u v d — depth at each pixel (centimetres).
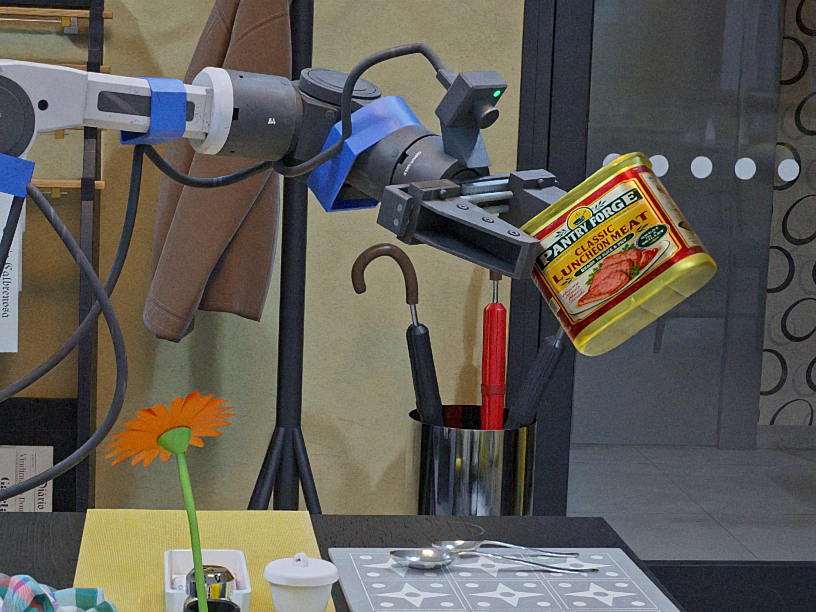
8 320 337.9
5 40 360.7
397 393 379.3
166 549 169.9
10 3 356.0
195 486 377.0
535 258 116.8
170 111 124.2
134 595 155.5
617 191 115.6
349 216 373.2
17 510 367.9
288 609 147.9
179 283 322.8
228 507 378.3
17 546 169.4
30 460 367.6
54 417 368.5
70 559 165.9
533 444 362.6
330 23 367.6
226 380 374.8
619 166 115.9
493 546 175.8
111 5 362.2
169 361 372.9
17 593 143.1
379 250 346.2
